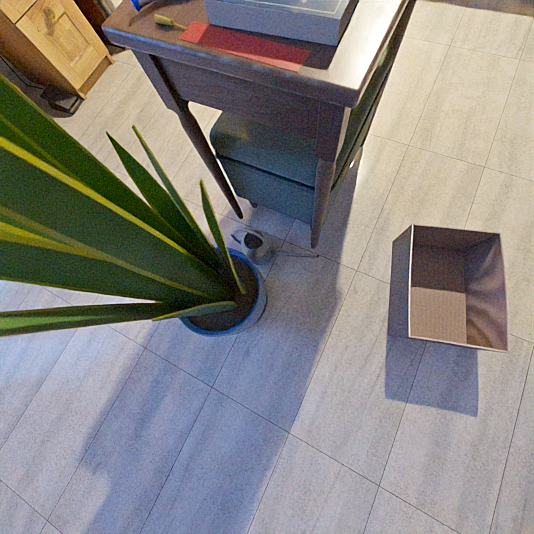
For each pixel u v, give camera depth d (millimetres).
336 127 310
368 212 846
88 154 194
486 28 1007
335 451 671
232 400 732
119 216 170
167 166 990
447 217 812
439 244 763
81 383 793
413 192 849
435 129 906
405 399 686
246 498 663
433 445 651
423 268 771
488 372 683
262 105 343
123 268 237
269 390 729
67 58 1015
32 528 698
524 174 824
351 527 624
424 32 1036
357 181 882
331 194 595
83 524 687
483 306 658
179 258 274
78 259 189
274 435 696
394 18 264
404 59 1008
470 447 642
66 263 183
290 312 783
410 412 677
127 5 318
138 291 285
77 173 213
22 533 697
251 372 748
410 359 712
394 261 761
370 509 629
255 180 638
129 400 763
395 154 895
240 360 760
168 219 392
